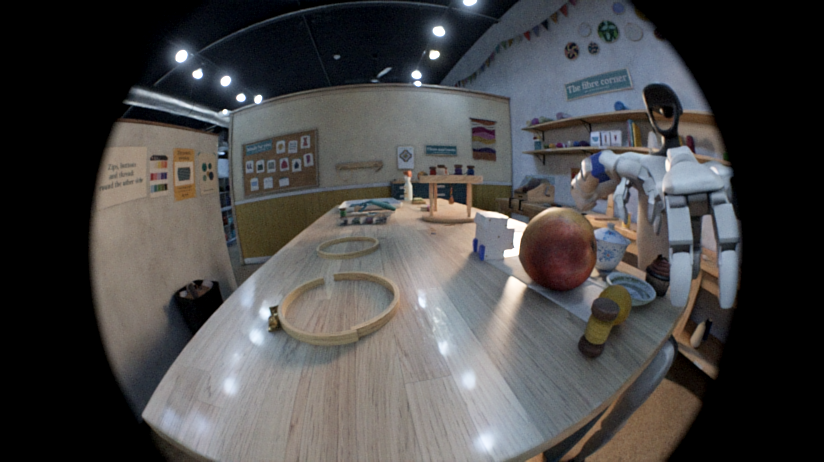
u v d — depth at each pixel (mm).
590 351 156
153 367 502
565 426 100
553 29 1471
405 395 151
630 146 1115
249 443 84
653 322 165
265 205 2758
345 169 2879
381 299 298
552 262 241
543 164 2575
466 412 132
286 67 3601
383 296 306
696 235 97
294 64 3586
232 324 218
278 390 141
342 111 2626
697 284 466
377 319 233
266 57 2844
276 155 2591
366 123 2746
